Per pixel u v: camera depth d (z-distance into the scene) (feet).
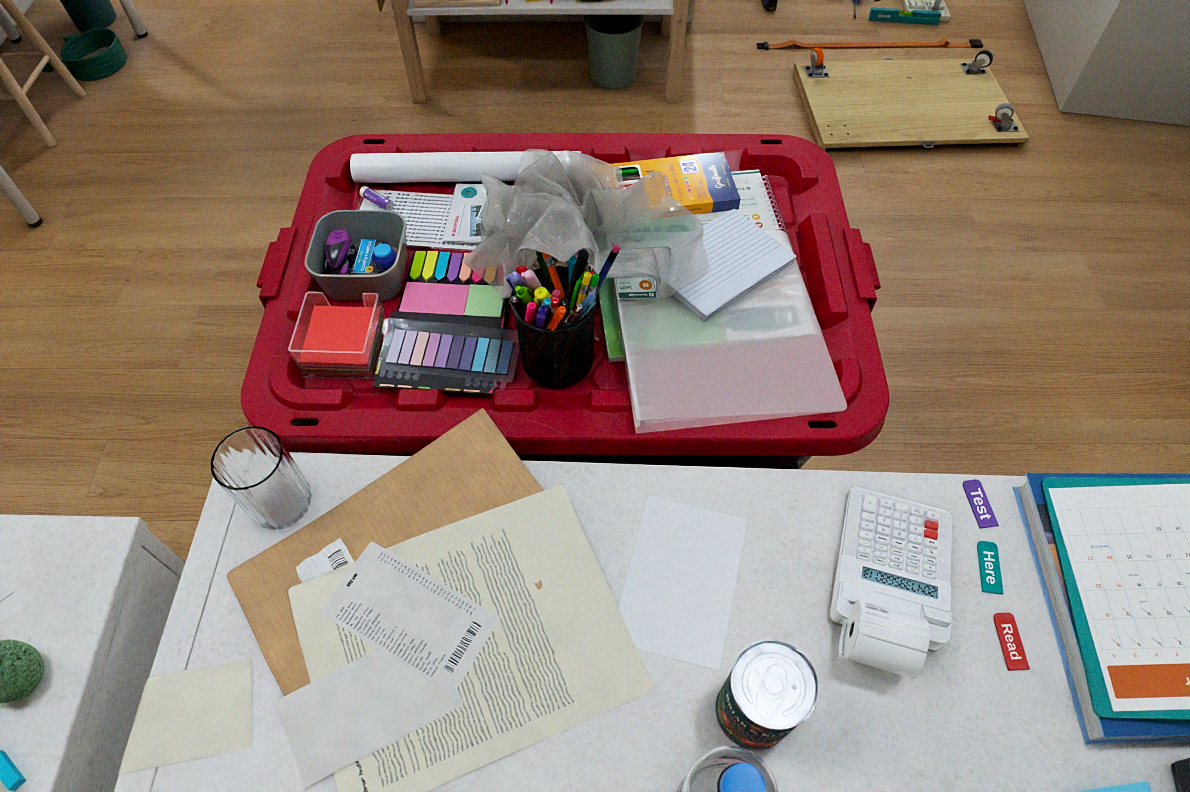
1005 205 6.837
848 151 7.221
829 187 3.335
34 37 7.095
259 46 8.194
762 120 7.465
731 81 7.801
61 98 7.760
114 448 5.517
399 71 7.916
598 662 2.307
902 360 5.916
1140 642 2.190
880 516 2.508
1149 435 5.546
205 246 6.593
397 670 2.275
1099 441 5.521
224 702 2.247
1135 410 5.663
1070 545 2.372
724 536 2.530
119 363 5.927
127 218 6.790
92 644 2.353
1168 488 2.431
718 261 2.973
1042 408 5.676
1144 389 5.765
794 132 7.368
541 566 2.446
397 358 2.832
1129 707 2.101
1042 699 2.243
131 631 2.555
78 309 6.224
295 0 8.680
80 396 5.762
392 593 2.375
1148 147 7.288
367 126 7.440
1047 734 2.189
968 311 6.176
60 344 6.031
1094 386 5.781
